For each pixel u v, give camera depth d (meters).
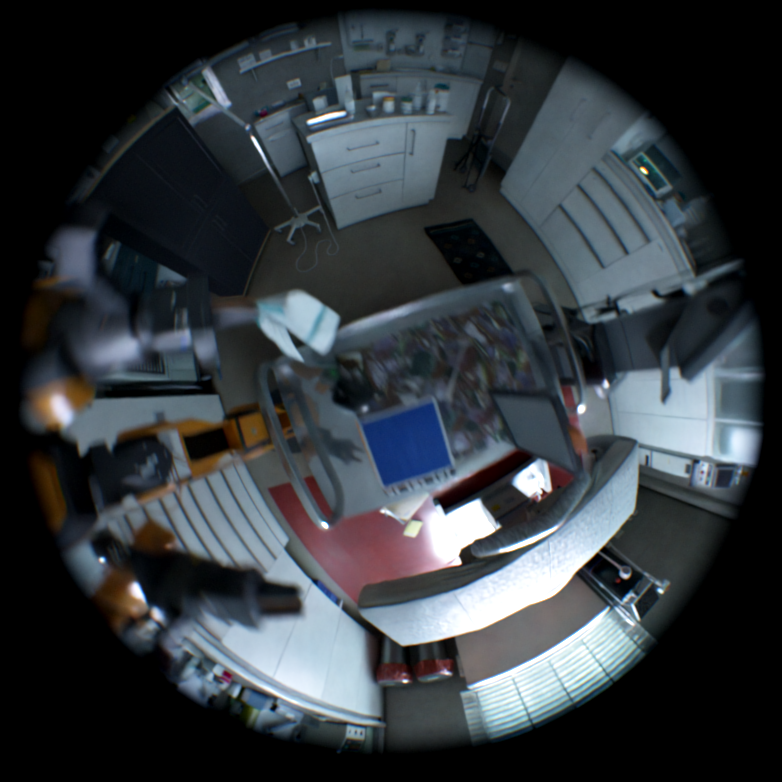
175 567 0.068
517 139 0.803
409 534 1.097
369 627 1.035
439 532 1.102
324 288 1.175
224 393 1.146
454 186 1.226
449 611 0.405
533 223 1.151
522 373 0.408
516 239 1.198
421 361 0.410
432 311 0.417
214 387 1.148
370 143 0.544
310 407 0.408
